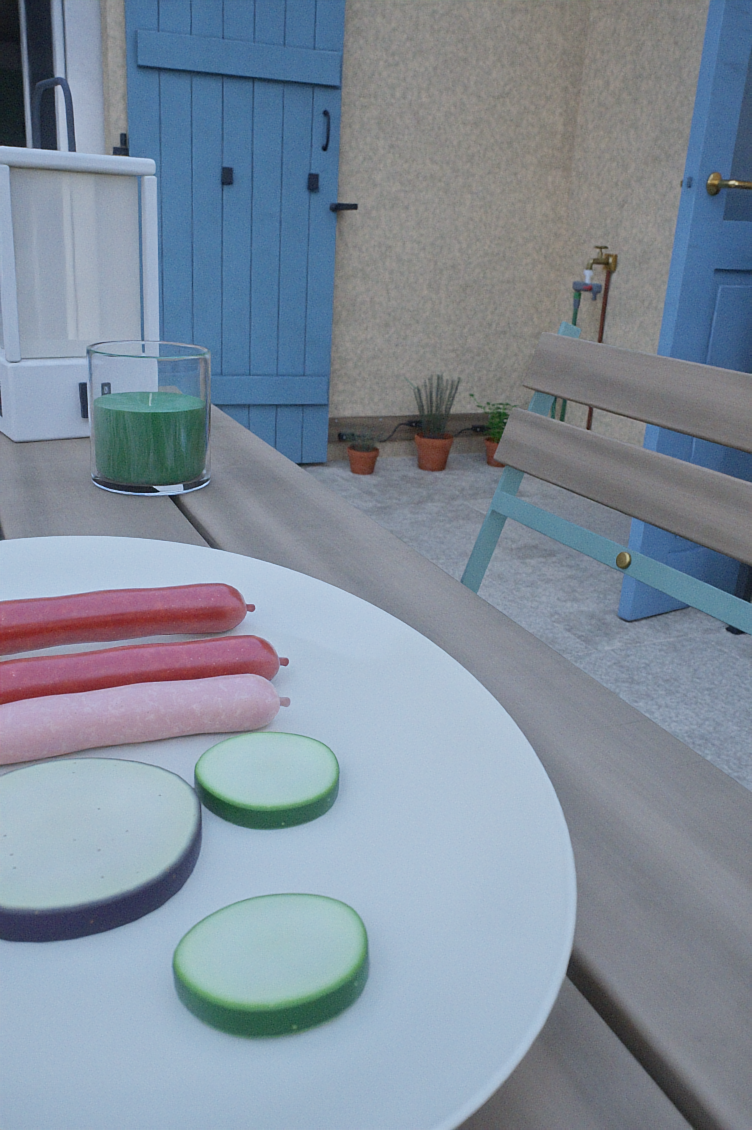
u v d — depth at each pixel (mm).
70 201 733
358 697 363
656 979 251
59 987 228
